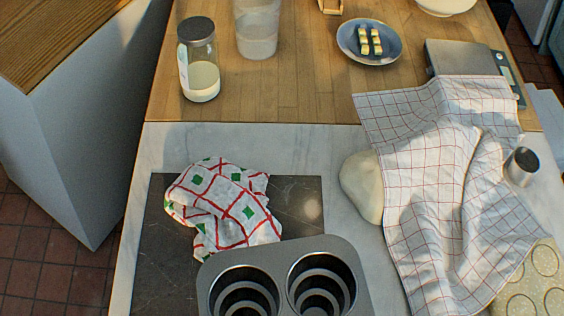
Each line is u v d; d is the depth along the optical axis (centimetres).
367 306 67.9
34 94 128.9
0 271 176.8
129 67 165.7
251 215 85.7
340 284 74.2
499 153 97.0
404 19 128.8
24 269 178.5
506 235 87.7
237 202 85.8
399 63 117.5
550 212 92.4
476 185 92.9
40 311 168.5
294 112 106.4
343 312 71.4
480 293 79.6
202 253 84.4
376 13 129.6
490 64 114.9
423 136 92.1
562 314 75.1
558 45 247.8
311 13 128.2
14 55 135.4
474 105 106.7
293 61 116.3
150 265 83.4
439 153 91.3
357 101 108.9
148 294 80.1
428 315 74.7
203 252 84.5
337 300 76.3
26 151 160.2
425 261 79.6
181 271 83.1
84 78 146.7
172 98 108.0
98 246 186.9
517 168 94.2
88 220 175.1
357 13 129.2
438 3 121.6
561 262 81.7
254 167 97.3
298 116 105.7
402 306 80.5
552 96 189.0
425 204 89.3
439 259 80.0
